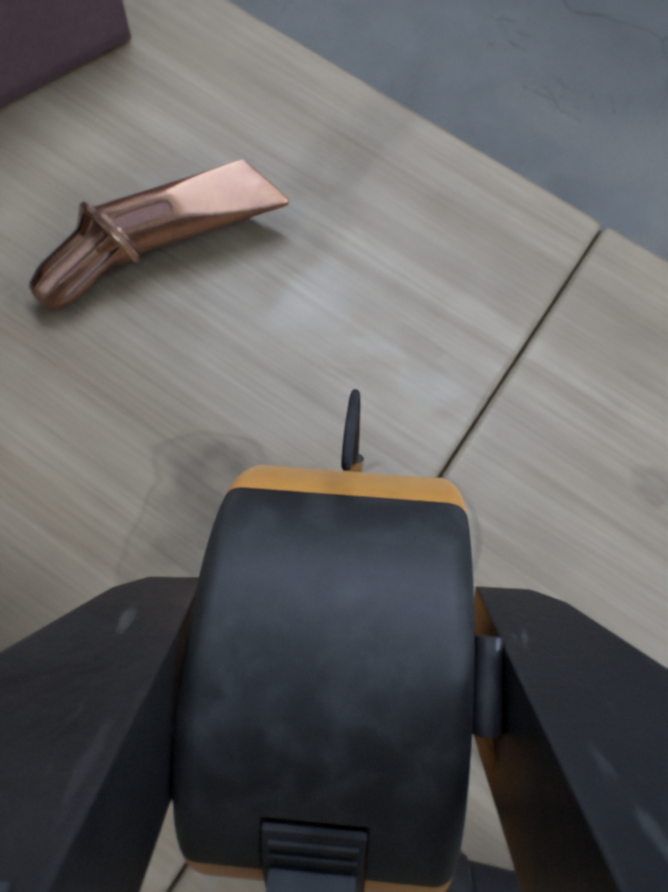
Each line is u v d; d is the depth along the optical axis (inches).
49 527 10.25
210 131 12.96
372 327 11.89
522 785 3.49
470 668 3.87
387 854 3.84
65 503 10.39
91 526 10.31
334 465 10.99
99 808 2.71
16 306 11.40
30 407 10.84
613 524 11.09
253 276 12.00
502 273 12.51
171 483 10.64
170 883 8.94
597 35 64.70
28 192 12.15
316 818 3.79
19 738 2.99
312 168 12.90
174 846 9.03
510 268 12.56
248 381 11.33
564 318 12.31
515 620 4.29
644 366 12.13
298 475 4.94
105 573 10.10
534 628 4.19
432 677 3.81
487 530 10.86
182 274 11.89
